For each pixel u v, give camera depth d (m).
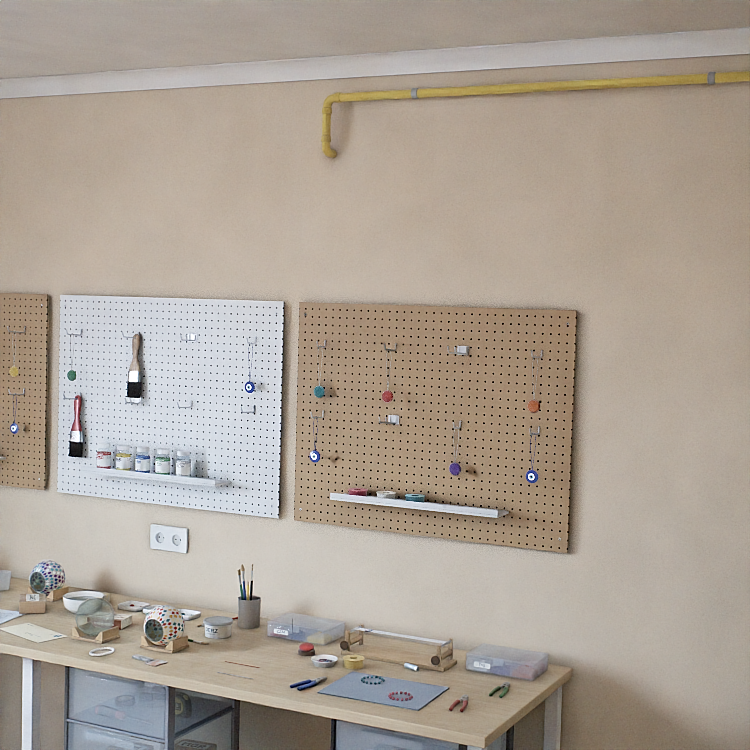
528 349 3.767
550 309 3.754
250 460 4.222
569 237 3.719
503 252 3.814
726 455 3.539
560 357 3.723
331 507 4.090
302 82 4.102
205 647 3.845
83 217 4.526
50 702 4.683
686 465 3.591
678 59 3.557
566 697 3.779
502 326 3.801
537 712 3.822
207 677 3.543
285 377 4.174
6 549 4.751
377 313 3.988
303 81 4.101
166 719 3.692
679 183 3.569
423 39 3.694
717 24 3.390
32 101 4.611
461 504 3.884
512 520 3.811
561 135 3.718
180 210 4.337
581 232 3.703
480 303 3.854
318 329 4.086
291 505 4.183
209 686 3.485
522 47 3.716
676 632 3.622
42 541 4.670
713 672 3.579
